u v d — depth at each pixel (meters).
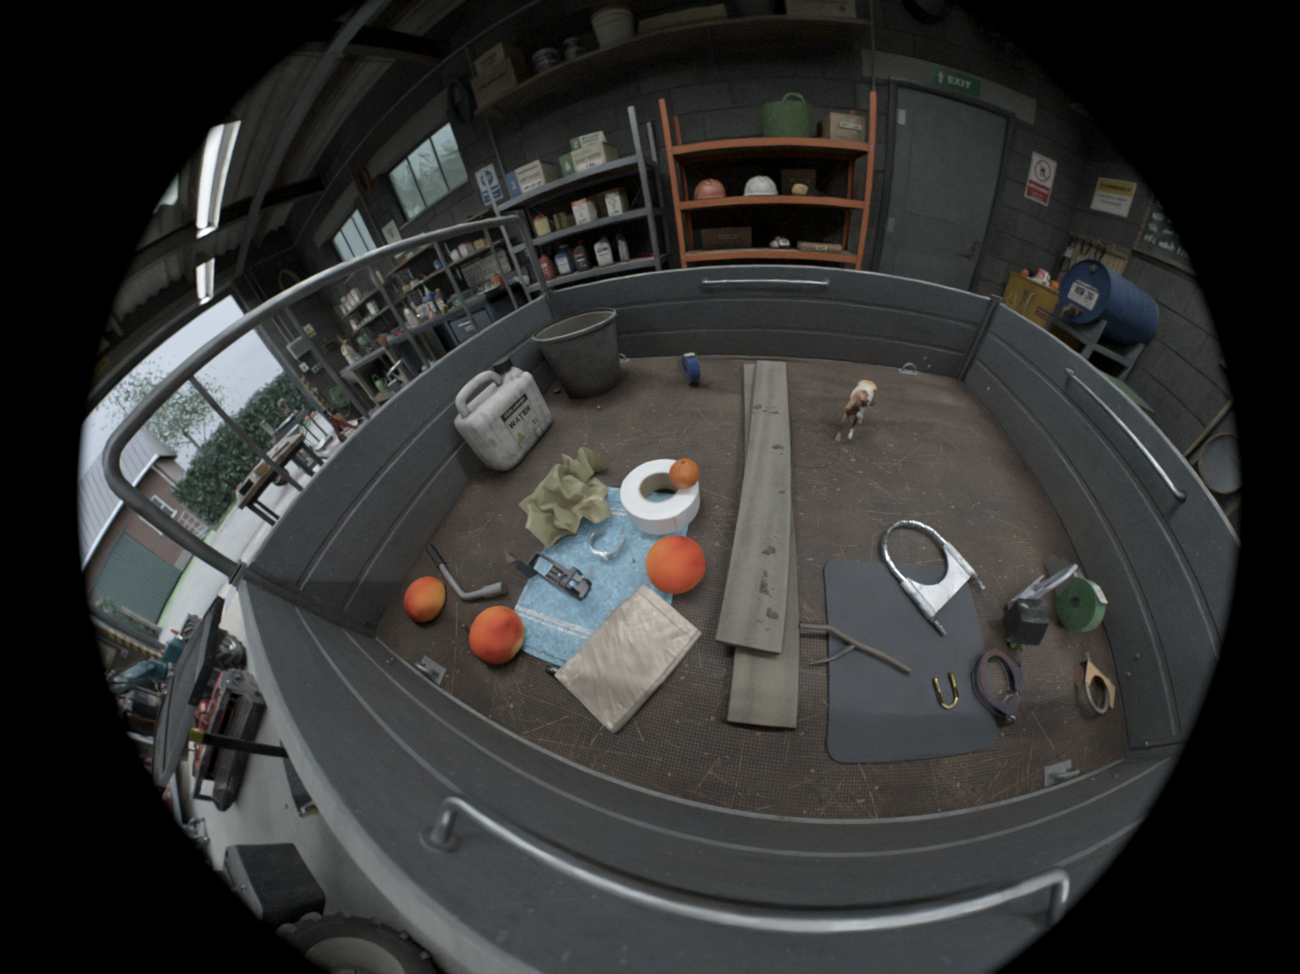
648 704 0.354
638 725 0.337
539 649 0.420
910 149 0.758
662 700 0.355
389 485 0.511
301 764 0.073
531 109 0.979
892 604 0.371
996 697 0.234
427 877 0.055
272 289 1.569
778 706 0.309
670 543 0.451
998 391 0.558
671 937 0.061
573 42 0.537
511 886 0.075
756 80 0.725
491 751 0.254
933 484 0.497
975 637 0.297
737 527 0.469
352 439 0.416
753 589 0.398
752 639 0.353
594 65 0.691
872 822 0.196
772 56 0.569
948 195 0.865
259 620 0.165
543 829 0.144
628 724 0.339
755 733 0.308
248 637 0.138
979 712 0.230
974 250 1.039
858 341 0.800
